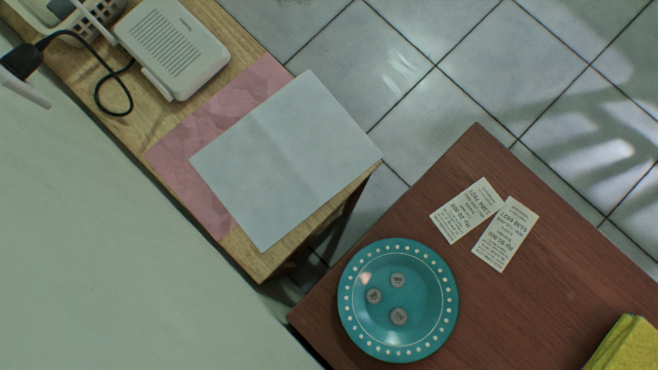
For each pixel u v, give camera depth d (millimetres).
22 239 268
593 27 1656
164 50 788
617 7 1670
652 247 1519
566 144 1580
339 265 716
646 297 710
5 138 382
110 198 493
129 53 822
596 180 1558
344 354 693
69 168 460
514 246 722
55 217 332
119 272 346
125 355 256
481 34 1651
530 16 1664
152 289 373
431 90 1613
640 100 1609
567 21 1660
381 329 694
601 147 1578
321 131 797
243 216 770
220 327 440
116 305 297
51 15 831
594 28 1656
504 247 721
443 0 1674
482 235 725
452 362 691
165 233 568
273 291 927
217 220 769
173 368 290
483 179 740
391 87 1614
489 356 693
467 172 743
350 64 1629
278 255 760
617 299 709
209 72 788
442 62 1632
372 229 726
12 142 387
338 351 694
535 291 710
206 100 807
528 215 731
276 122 799
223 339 418
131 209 528
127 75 815
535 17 1663
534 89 1614
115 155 721
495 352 694
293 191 778
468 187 739
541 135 1585
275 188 779
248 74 815
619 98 1610
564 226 728
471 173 743
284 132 796
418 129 1588
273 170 784
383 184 1553
